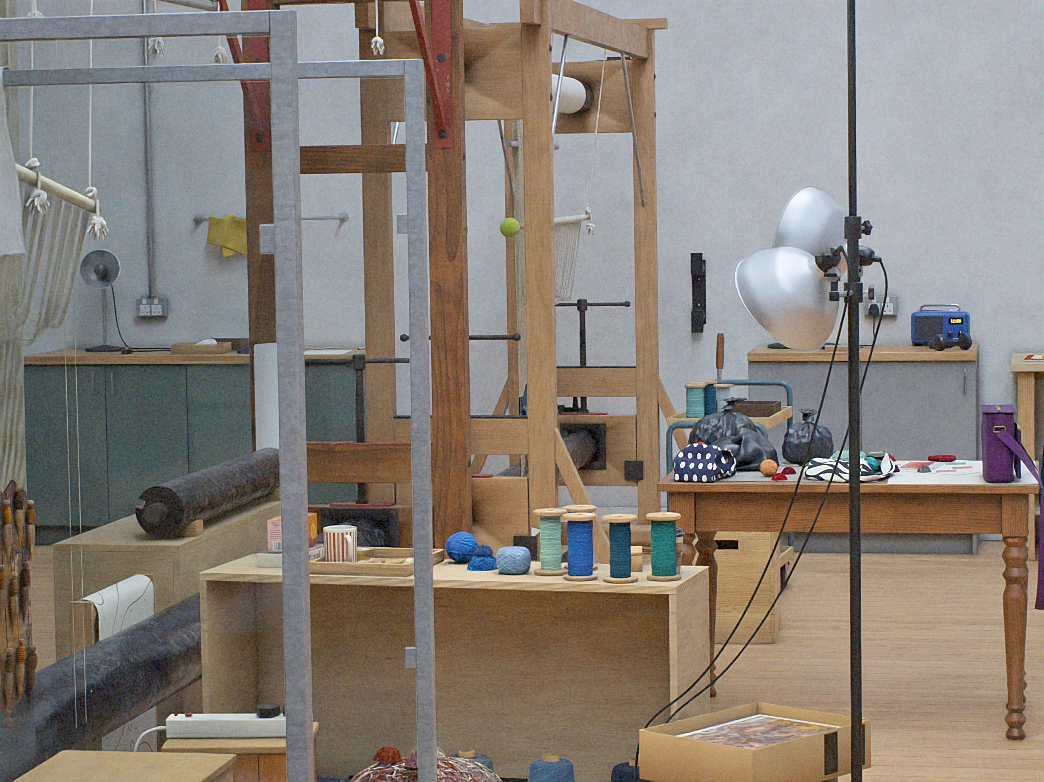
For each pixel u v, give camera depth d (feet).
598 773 20.815
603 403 40.553
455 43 27.100
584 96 35.312
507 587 19.872
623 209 40.262
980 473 26.057
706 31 39.810
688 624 19.854
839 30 39.426
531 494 28.679
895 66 39.307
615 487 40.617
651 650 20.609
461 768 14.404
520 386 30.858
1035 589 34.728
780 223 19.035
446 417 27.421
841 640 31.094
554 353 28.596
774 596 30.897
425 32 26.264
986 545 39.004
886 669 29.192
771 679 28.714
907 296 39.533
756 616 30.945
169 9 41.410
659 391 36.307
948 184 39.289
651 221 36.128
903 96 39.318
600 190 40.308
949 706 27.073
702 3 39.790
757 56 39.691
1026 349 39.253
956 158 39.237
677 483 25.704
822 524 25.650
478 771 14.833
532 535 28.685
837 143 39.560
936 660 29.690
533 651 20.897
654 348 36.255
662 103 40.022
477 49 28.428
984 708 26.941
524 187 28.435
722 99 39.842
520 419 28.653
